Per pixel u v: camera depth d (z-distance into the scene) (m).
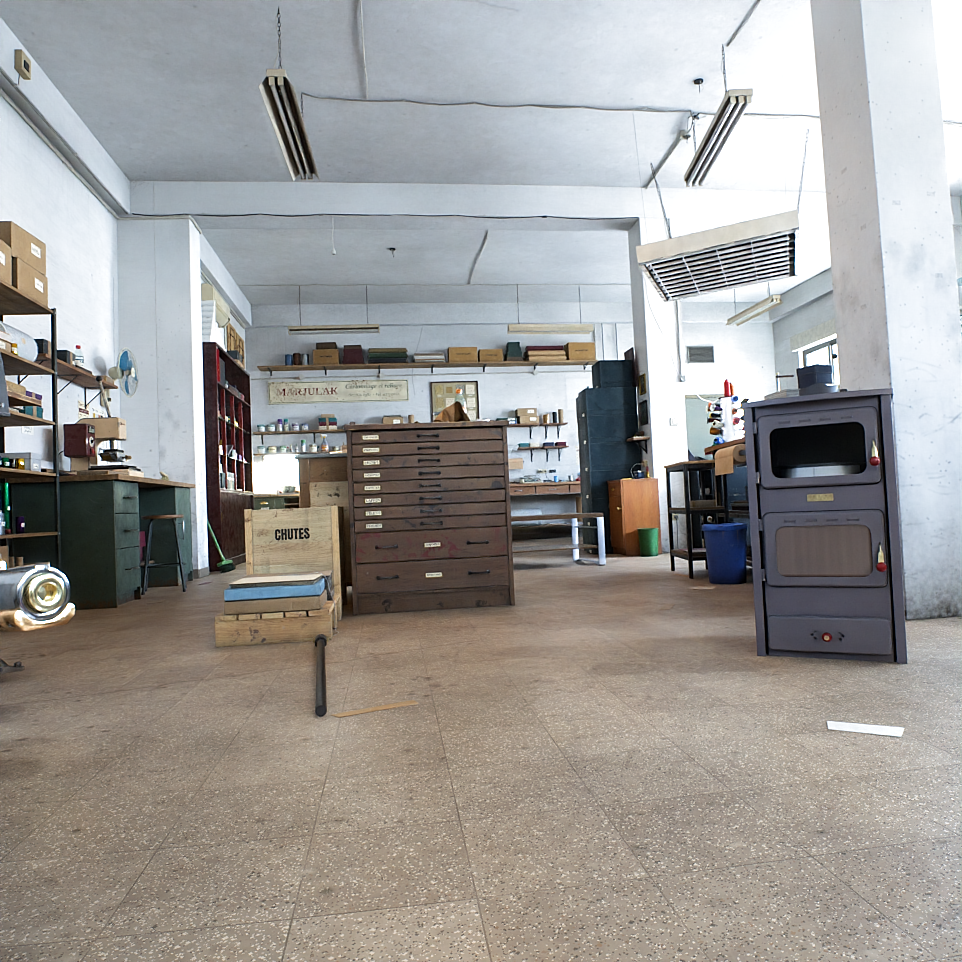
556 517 5.847
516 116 5.717
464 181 6.835
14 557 4.378
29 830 1.232
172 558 5.746
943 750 1.418
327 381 10.709
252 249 8.324
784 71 5.228
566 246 8.707
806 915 0.886
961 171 7.002
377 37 4.666
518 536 11.003
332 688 2.175
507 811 1.242
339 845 1.140
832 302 10.113
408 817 1.235
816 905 0.907
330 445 10.692
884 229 2.893
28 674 2.546
